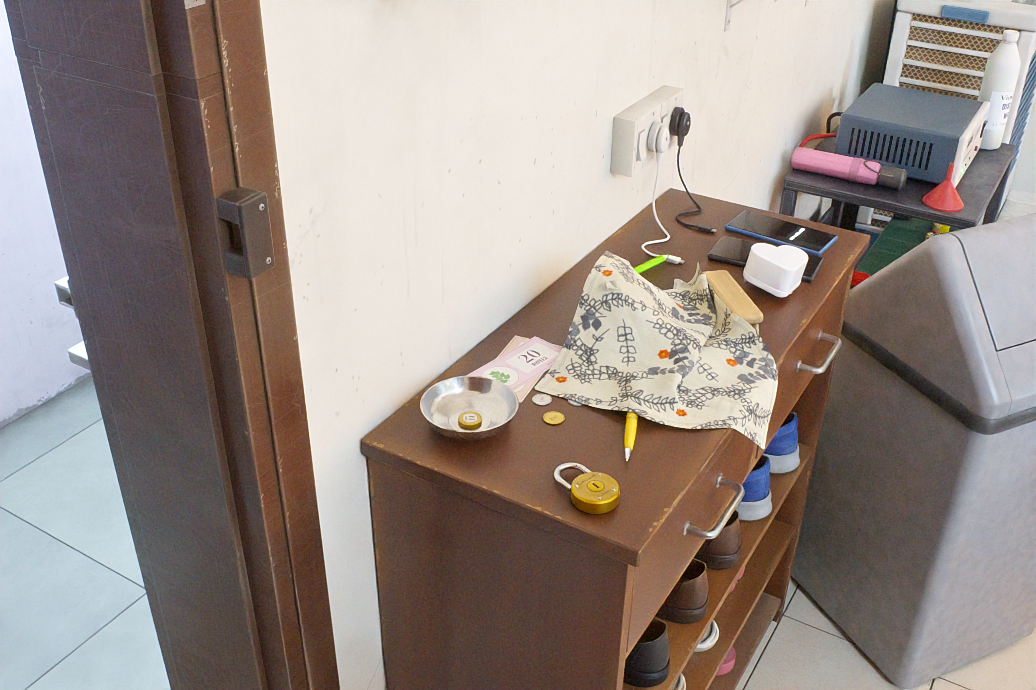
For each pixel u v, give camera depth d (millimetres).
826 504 1971
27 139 2388
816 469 1977
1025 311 1600
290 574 1109
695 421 1182
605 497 1043
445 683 1294
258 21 836
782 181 2383
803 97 2336
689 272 1495
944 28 2541
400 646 1310
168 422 1033
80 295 1031
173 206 873
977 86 2571
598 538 1021
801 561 2088
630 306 1283
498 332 1346
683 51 1644
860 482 1864
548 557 1084
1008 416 1569
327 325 1041
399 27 1004
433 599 1226
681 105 1606
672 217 1654
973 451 1600
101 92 855
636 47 1487
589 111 1415
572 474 1101
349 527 1186
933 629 1810
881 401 1766
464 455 1126
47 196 2480
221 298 912
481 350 1308
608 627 1085
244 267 878
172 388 1001
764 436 1256
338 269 1030
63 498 2331
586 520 1039
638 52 1498
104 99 857
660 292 1357
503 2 1151
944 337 1601
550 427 1172
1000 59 2330
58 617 2027
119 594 2083
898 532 1797
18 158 2382
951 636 1853
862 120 2240
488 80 1170
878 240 2543
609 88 1448
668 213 1667
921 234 2576
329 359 1060
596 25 1360
